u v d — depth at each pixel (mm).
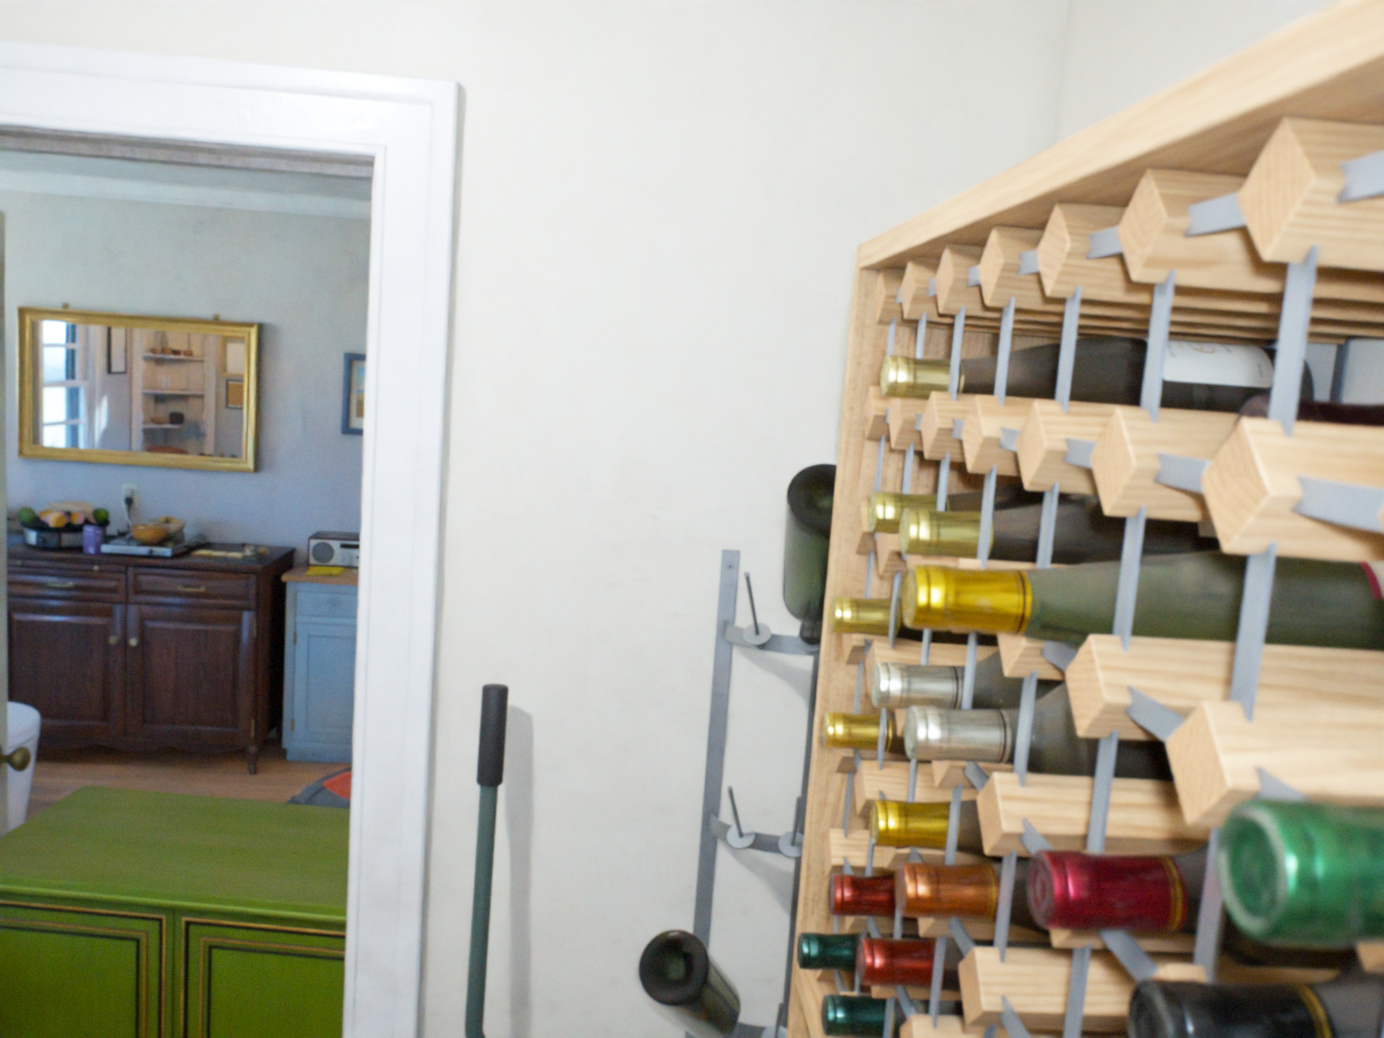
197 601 4668
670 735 1445
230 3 1298
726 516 1412
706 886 1471
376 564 1379
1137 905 444
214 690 4723
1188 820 403
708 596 1424
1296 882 233
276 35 1306
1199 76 405
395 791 1417
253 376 5035
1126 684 481
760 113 1350
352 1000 1449
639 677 1432
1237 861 254
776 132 1354
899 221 1377
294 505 5152
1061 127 1351
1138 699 469
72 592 4635
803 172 1362
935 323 959
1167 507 483
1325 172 355
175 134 1298
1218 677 487
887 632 934
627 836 1459
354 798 1415
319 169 1375
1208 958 408
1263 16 924
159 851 1985
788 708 1449
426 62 1319
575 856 1458
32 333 4965
